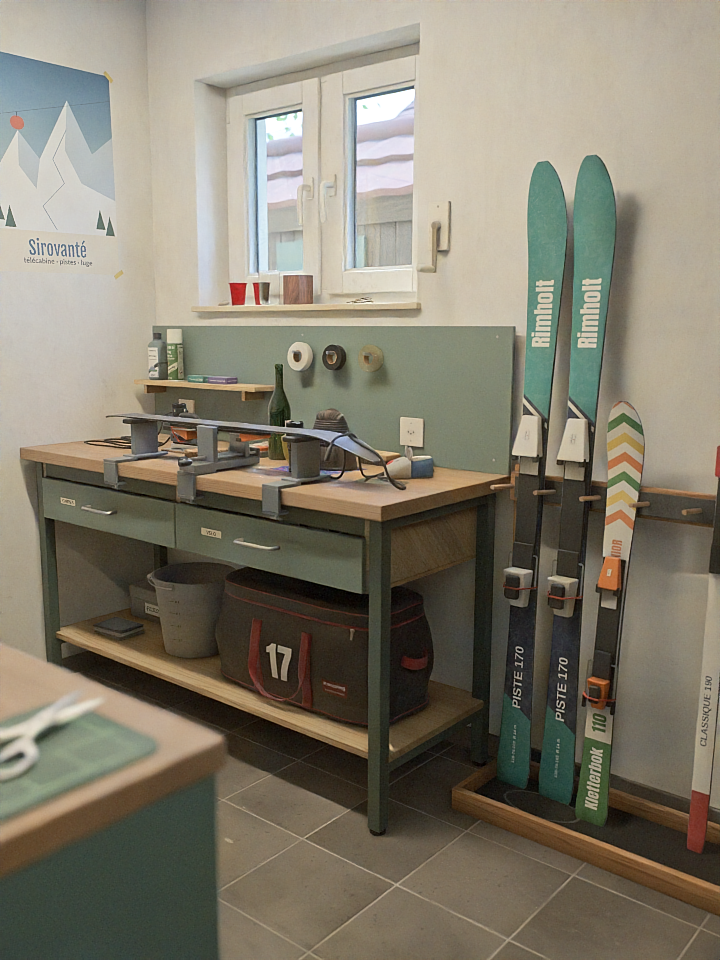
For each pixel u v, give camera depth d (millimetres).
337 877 2153
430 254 2687
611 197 2241
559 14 2341
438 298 2688
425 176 2663
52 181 3136
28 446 3177
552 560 2555
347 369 2901
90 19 3181
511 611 2522
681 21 2152
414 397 2746
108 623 3237
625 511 2292
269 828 2362
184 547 2663
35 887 725
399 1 2645
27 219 3080
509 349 2517
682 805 2389
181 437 2739
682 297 2232
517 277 2513
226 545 2542
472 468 2645
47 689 986
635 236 2287
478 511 2586
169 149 3364
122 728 884
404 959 1874
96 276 3312
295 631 2565
